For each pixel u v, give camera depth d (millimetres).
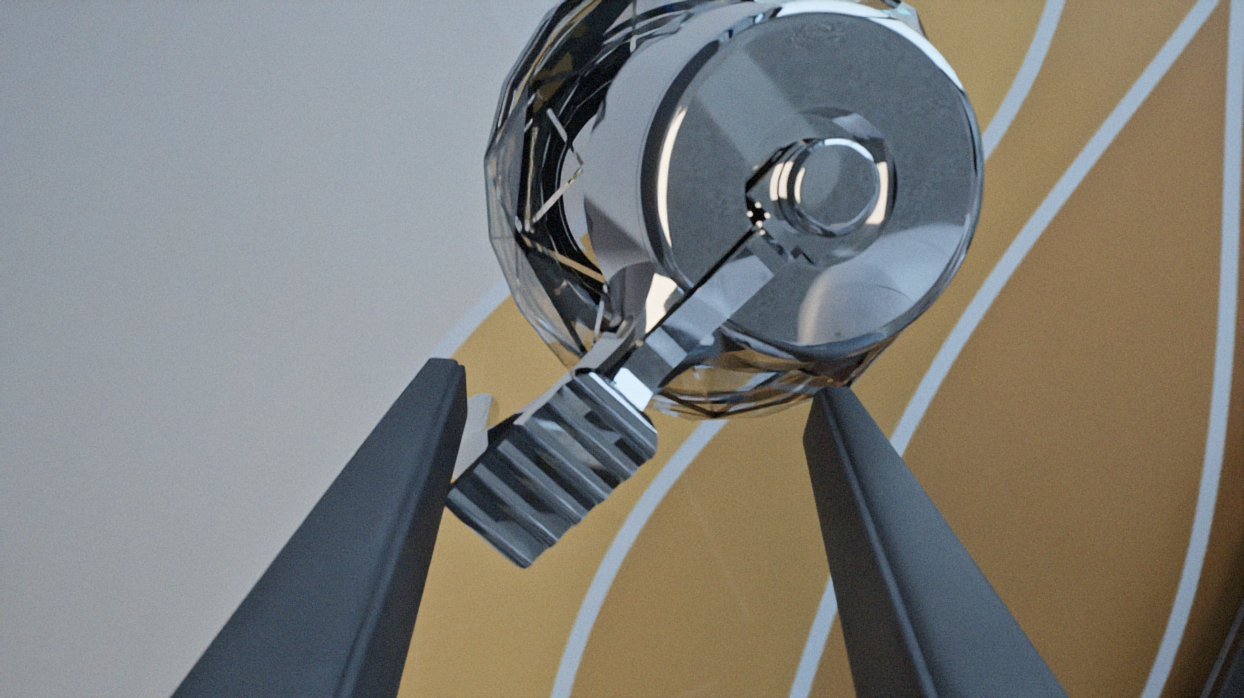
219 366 372
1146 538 383
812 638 378
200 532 371
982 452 382
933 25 385
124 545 370
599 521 376
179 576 370
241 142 374
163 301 372
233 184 374
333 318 374
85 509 369
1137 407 384
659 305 83
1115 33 387
